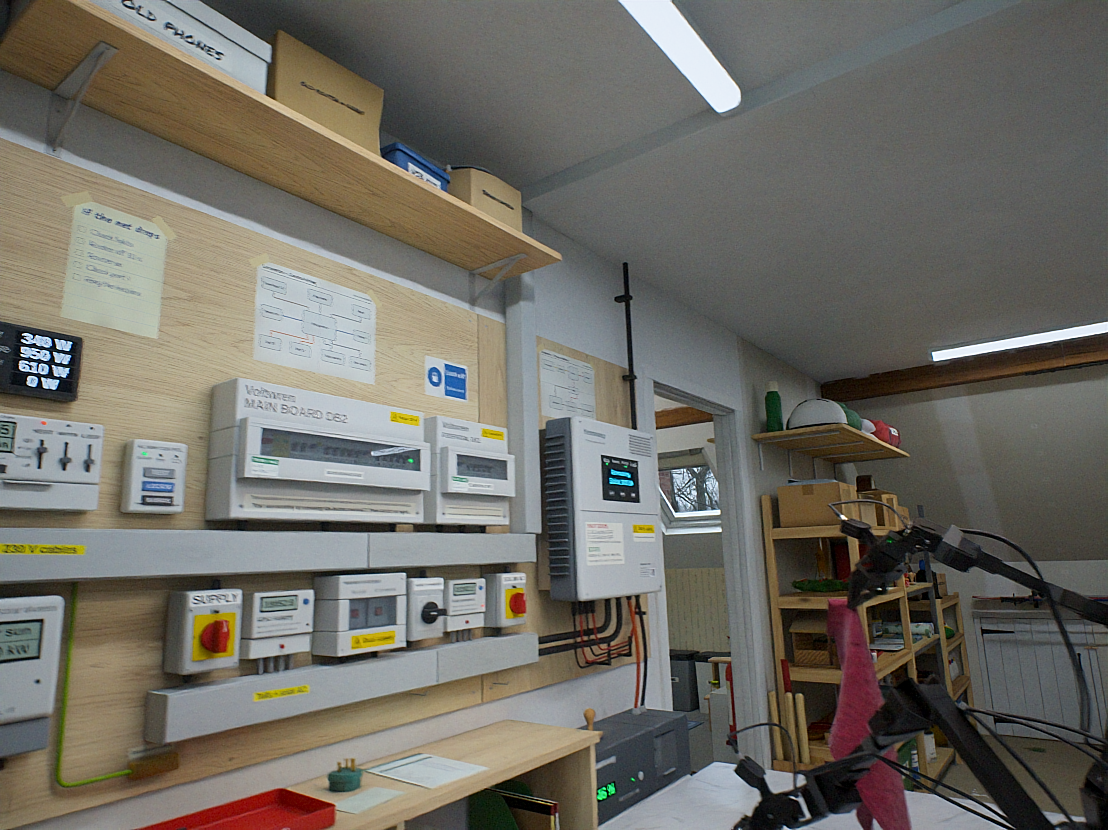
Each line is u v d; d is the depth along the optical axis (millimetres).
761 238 2474
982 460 4634
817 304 3160
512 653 1770
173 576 1152
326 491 1385
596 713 2163
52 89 1180
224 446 1263
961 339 3774
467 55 1530
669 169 2011
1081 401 4113
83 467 1097
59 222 1151
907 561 4490
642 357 2725
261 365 1405
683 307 3093
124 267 1222
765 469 3618
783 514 3440
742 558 3267
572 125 1791
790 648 3546
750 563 3252
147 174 1293
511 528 1930
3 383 1041
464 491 1655
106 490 1151
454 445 1688
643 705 2206
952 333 3661
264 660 1324
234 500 1233
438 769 1408
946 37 1452
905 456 4413
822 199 2212
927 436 4661
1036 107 1780
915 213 2326
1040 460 4478
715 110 1730
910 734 1107
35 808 1018
